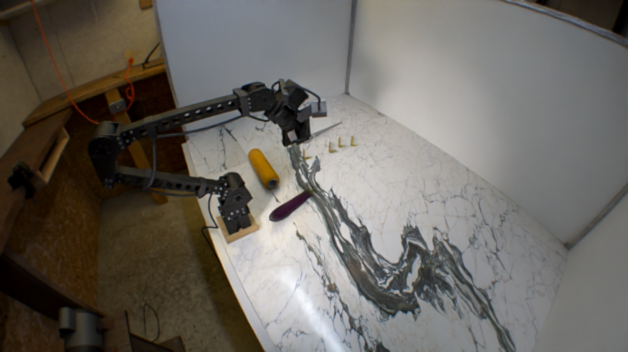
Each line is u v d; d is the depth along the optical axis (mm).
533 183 814
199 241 1534
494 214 867
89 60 1108
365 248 755
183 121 482
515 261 689
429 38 1007
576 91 545
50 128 767
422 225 829
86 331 476
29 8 616
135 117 1456
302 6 1141
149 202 1764
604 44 397
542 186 778
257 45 1151
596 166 549
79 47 1014
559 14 479
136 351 635
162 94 1608
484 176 1033
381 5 1142
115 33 1130
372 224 831
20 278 454
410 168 1079
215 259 1442
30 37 744
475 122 984
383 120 1423
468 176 1052
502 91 813
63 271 857
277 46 1219
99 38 1076
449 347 500
